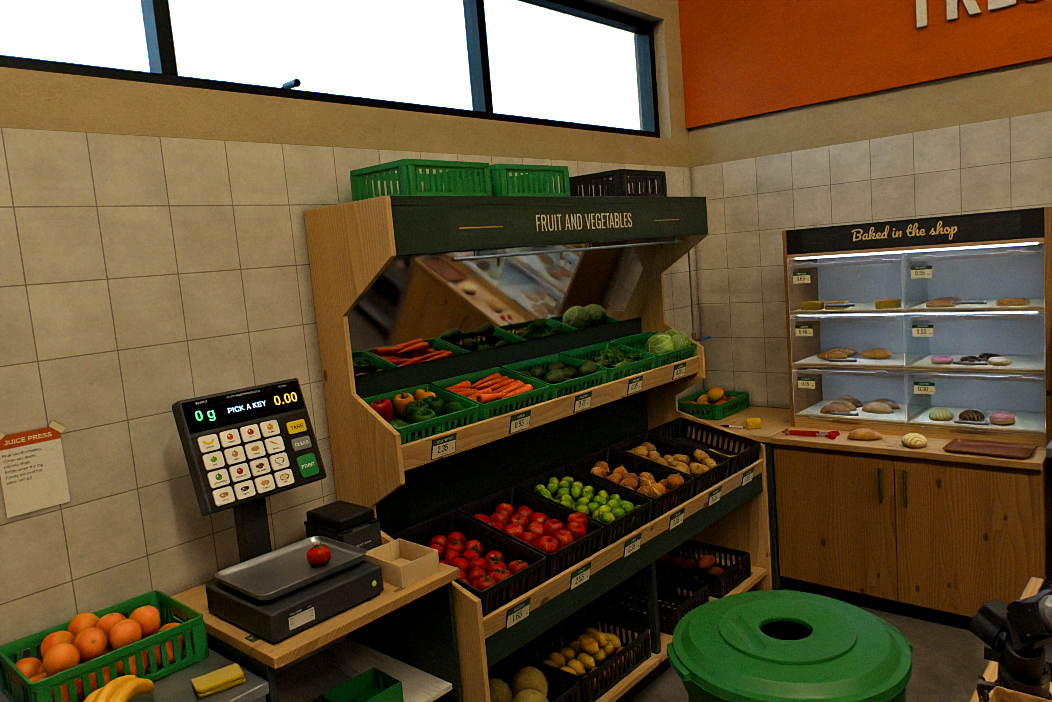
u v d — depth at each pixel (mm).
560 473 3306
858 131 3902
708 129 4431
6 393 1982
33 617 2033
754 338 4425
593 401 3281
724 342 4553
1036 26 3339
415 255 2787
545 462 3554
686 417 4032
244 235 2461
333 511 2401
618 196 3231
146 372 2241
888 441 3511
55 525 2069
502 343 3299
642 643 3072
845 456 3552
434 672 2448
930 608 3467
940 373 3794
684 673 1937
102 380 2152
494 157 3308
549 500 2982
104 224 2151
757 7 4119
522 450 3435
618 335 3977
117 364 2181
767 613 2110
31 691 1733
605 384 3326
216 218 2392
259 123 2495
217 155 2392
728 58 4264
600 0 3883
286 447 2283
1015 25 3387
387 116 2879
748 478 3675
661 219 3481
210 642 2093
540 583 2562
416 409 2669
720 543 4003
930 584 3385
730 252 4448
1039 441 3229
